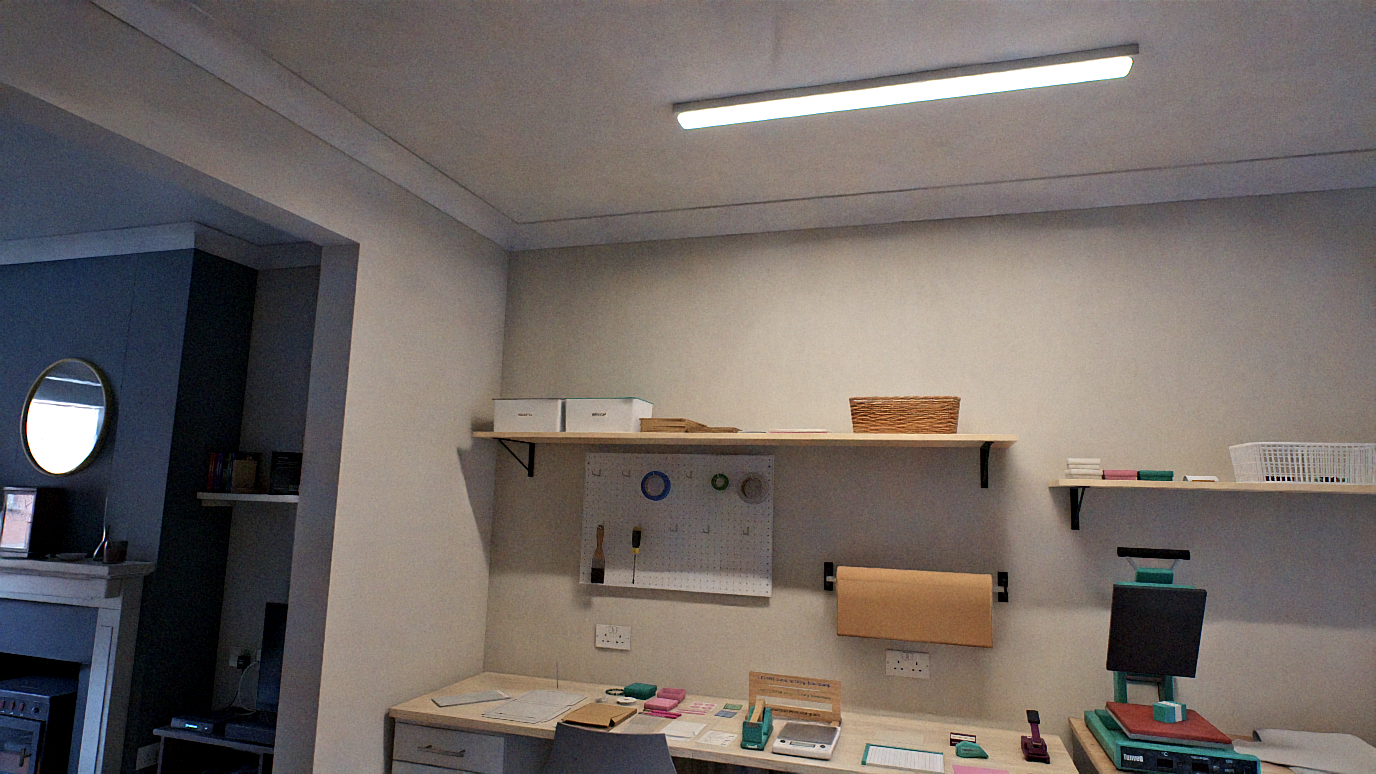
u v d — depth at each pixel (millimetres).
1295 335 2453
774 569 2847
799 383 2913
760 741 2258
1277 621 2366
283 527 3545
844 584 2634
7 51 1545
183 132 1908
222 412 3600
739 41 1922
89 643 3314
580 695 2798
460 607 3003
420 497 2776
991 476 2667
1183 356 2540
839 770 2125
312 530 2400
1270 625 2370
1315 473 2210
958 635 2515
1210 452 2480
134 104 1791
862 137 2410
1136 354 2582
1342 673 2301
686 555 2928
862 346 2860
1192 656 2213
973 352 2740
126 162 1912
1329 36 1829
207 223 3407
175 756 3149
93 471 3472
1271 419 2442
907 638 2562
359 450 2482
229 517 3630
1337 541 2348
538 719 2489
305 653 2346
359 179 2496
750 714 2388
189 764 3207
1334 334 2422
